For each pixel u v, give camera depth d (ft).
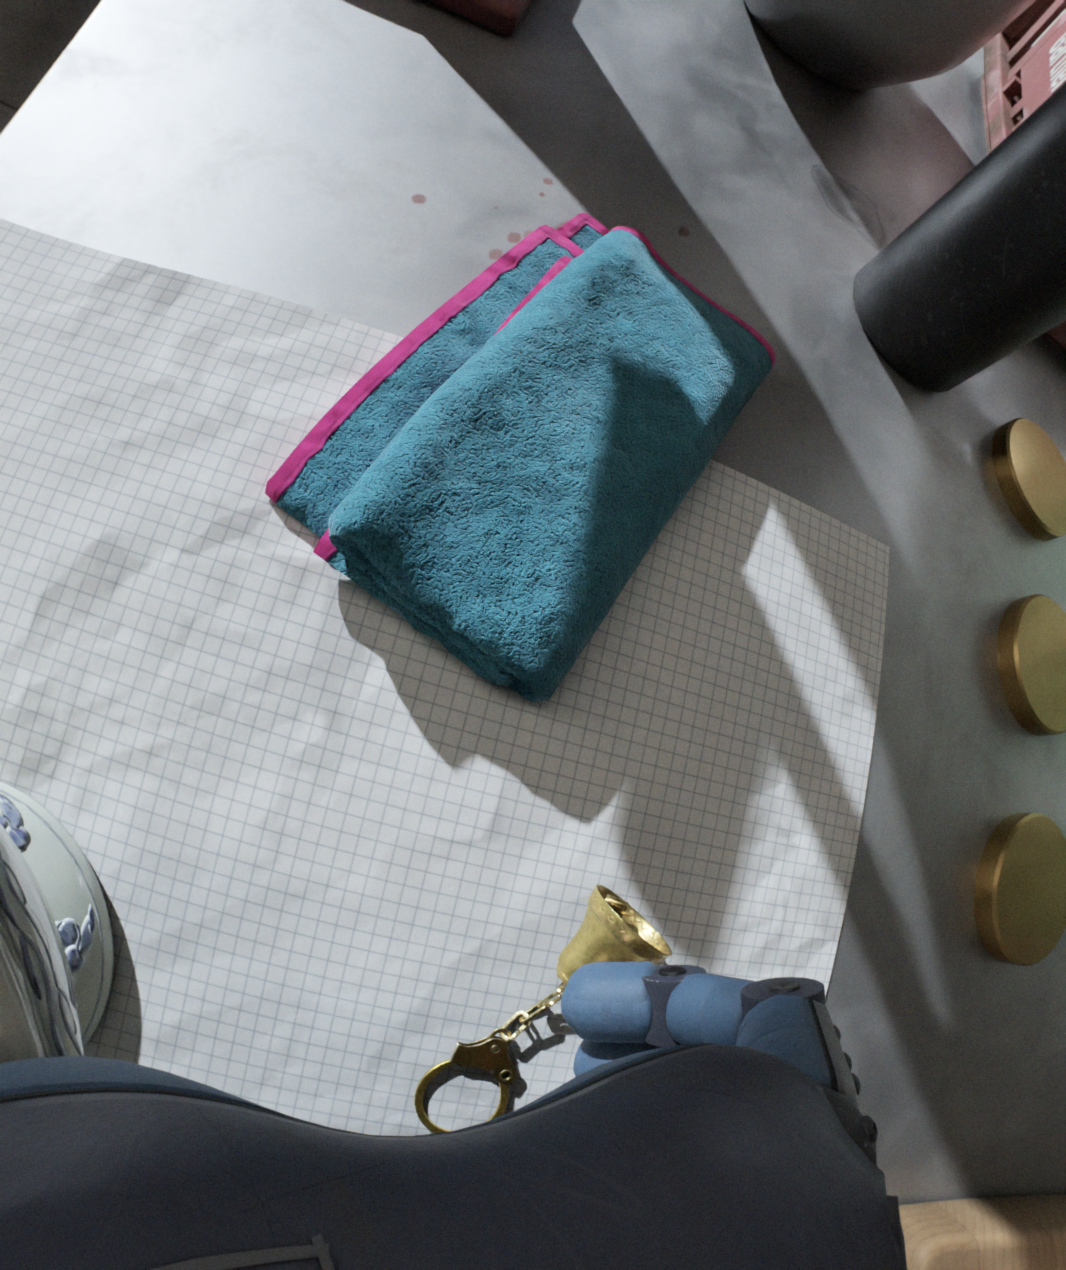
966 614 0.850
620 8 0.908
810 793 0.706
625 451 0.637
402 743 0.584
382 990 0.537
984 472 0.932
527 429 0.609
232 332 0.598
